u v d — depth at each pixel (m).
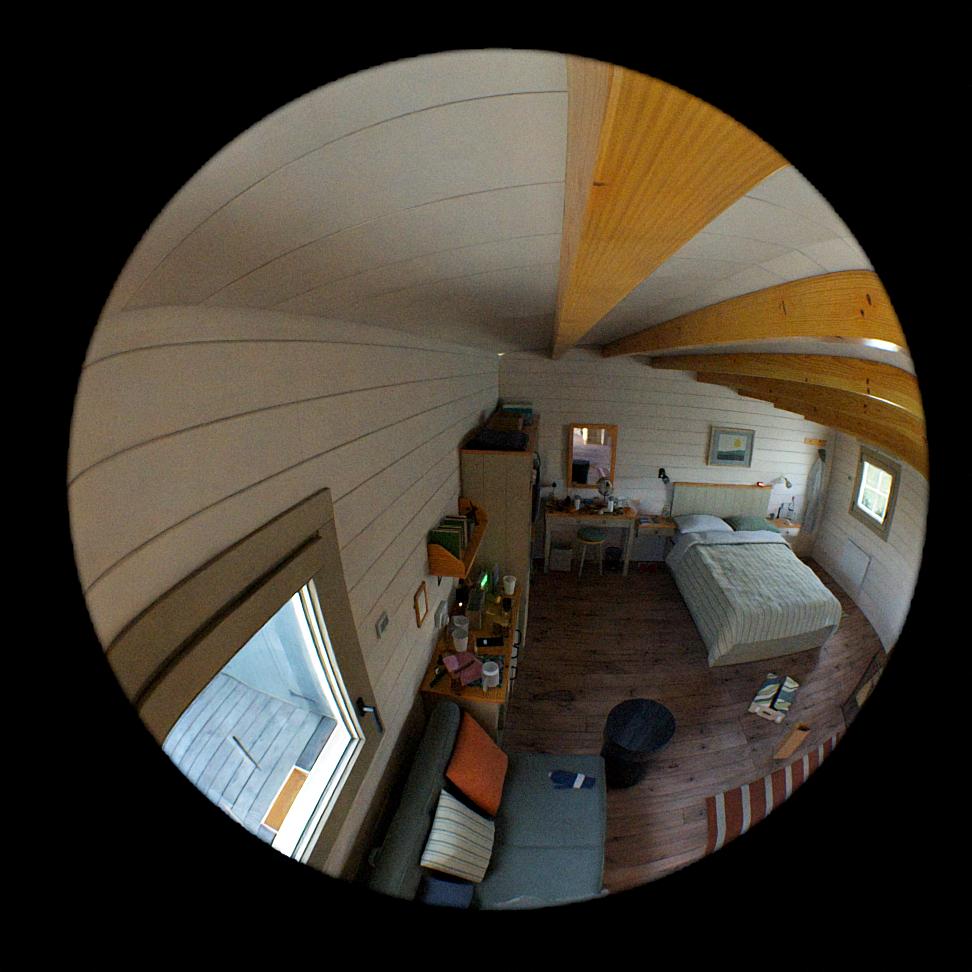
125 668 0.235
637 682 2.581
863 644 2.107
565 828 1.140
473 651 1.962
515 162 0.284
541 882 0.796
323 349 0.858
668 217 0.153
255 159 0.155
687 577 3.405
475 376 2.825
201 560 0.497
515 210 0.413
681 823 1.251
